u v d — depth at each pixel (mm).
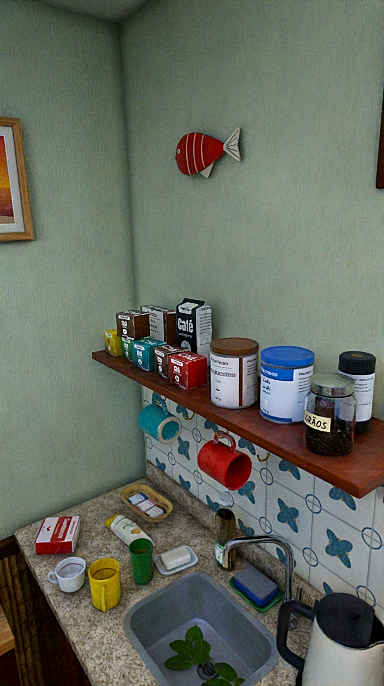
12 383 1350
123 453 1654
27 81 1210
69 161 1321
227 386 902
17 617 1517
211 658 1125
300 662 906
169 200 1288
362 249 826
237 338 966
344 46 783
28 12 1179
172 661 1119
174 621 1201
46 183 1294
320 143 857
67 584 1146
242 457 942
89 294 1445
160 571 1222
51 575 1233
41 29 1205
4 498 1408
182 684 1066
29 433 1415
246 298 1102
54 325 1394
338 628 804
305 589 1091
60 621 1103
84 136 1333
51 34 1223
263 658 1050
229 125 1041
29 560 1293
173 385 1053
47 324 1380
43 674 1630
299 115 883
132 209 1463
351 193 824
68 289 1398
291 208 941
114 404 1587
